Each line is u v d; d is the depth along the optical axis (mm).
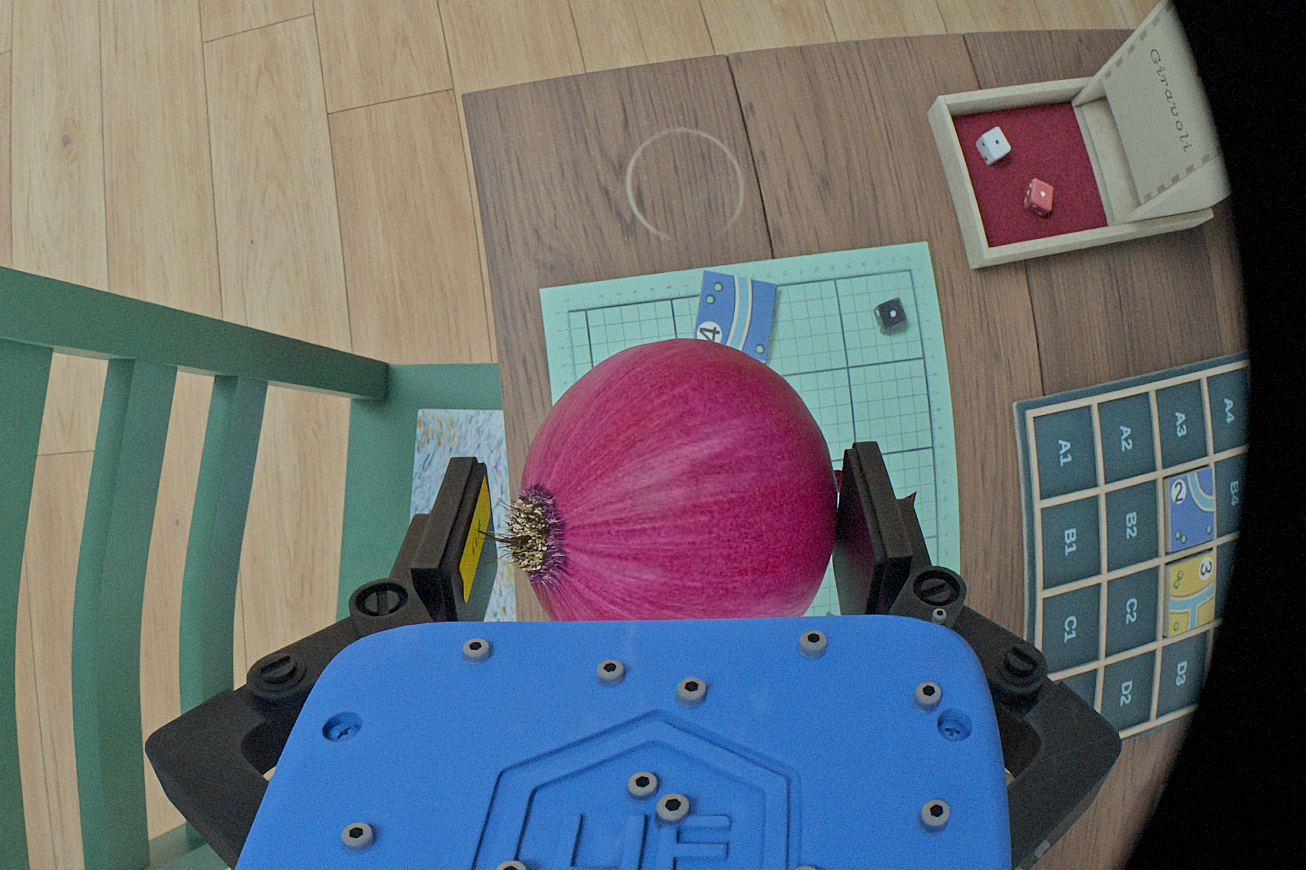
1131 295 328
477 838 93
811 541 147
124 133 1539
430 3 1311
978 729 77
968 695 82
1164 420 307
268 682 155
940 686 85
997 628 105
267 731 151
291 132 1400
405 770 106
